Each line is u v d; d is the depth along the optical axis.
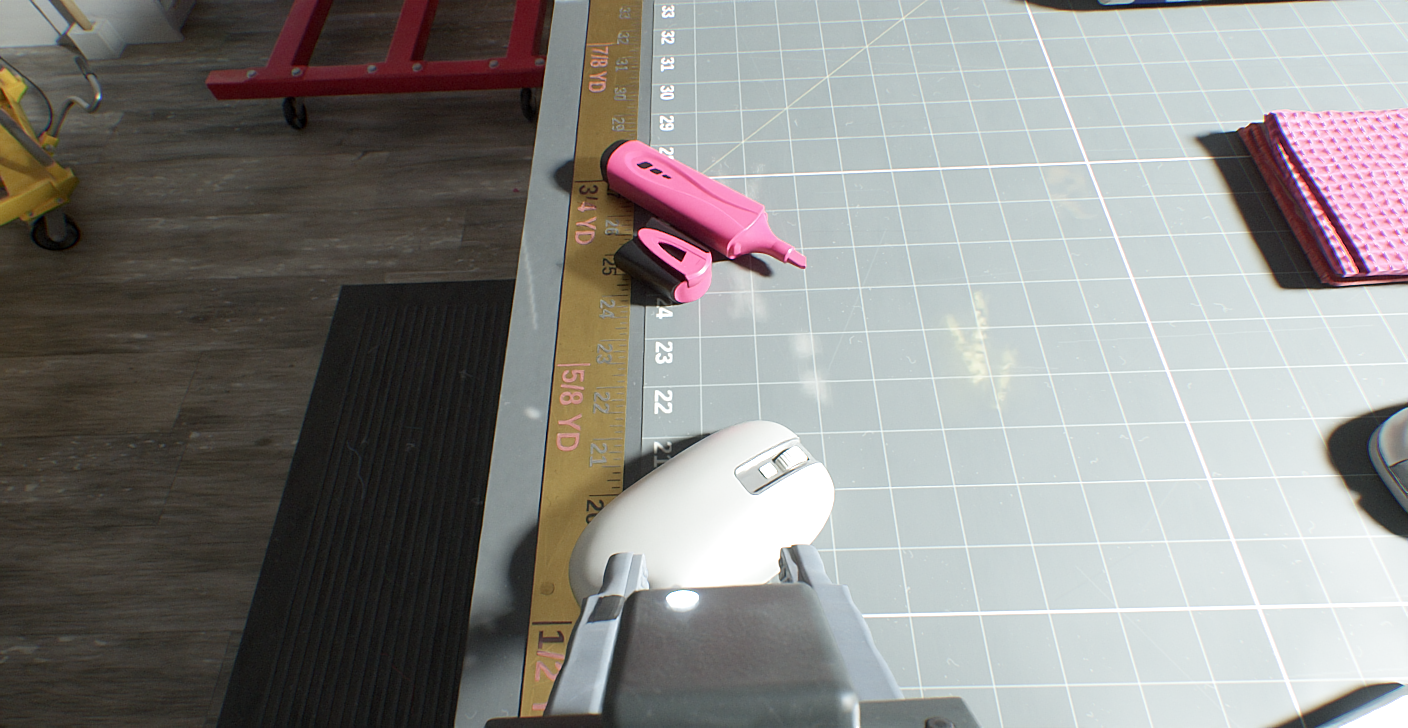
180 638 1.209
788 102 0.429
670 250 0.354
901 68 0.439
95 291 1.584
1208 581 0.284
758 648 0.102
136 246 1.644
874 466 0.313
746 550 0.273
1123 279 0.356
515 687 0.275
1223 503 0.299
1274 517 0.295
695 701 0.092
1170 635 0.275
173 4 1.985
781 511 0.280
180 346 1.502
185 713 1.151
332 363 1.460
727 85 0.438
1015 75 0.432
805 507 0.284
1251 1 0.457
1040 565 0.290
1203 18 0.451
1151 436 0.315
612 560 0.229
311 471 1.341
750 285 0.364
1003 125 0.412
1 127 1.698
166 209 1.697
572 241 0.382
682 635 0.107
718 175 0.402
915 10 0.466
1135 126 0.407
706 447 0.296
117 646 1.207
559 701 0.151
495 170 1.717
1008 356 0.338
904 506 0.304
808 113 0.423
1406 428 0.294
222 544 1.287
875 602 0.285
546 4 1.878
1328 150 0.367
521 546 0.302
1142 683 0.267
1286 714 0.260
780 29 0.462
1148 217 0.375
